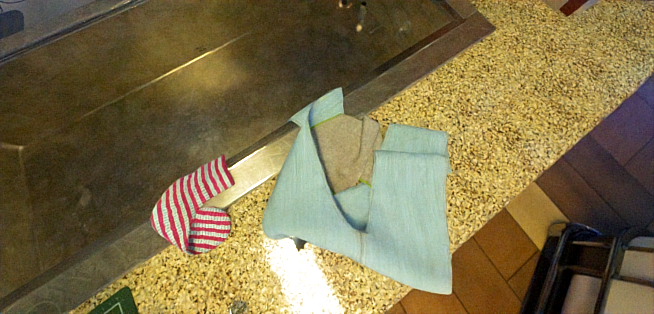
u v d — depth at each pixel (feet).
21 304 1.095
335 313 1.137
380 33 2.493
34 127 1.973
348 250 1.048
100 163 2.004
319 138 1.323
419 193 1.308
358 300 1.156
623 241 2.994
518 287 3.774
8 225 1.700
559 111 1.509
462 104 1.521
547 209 4.180
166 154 2.035
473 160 1.397
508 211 4.163
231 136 2.094
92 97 2.059
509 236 4.026
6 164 1.893
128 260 1.159
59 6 1.766
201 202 1.225
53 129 2.082
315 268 1.201
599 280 3.015
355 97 1.472
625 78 1.597
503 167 1.384
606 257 3.090
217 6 2.064
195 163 2.010
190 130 2.110
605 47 1.682
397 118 1.484
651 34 1.725
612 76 1.601
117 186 1.941
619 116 4.801
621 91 1.562
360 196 1.264
